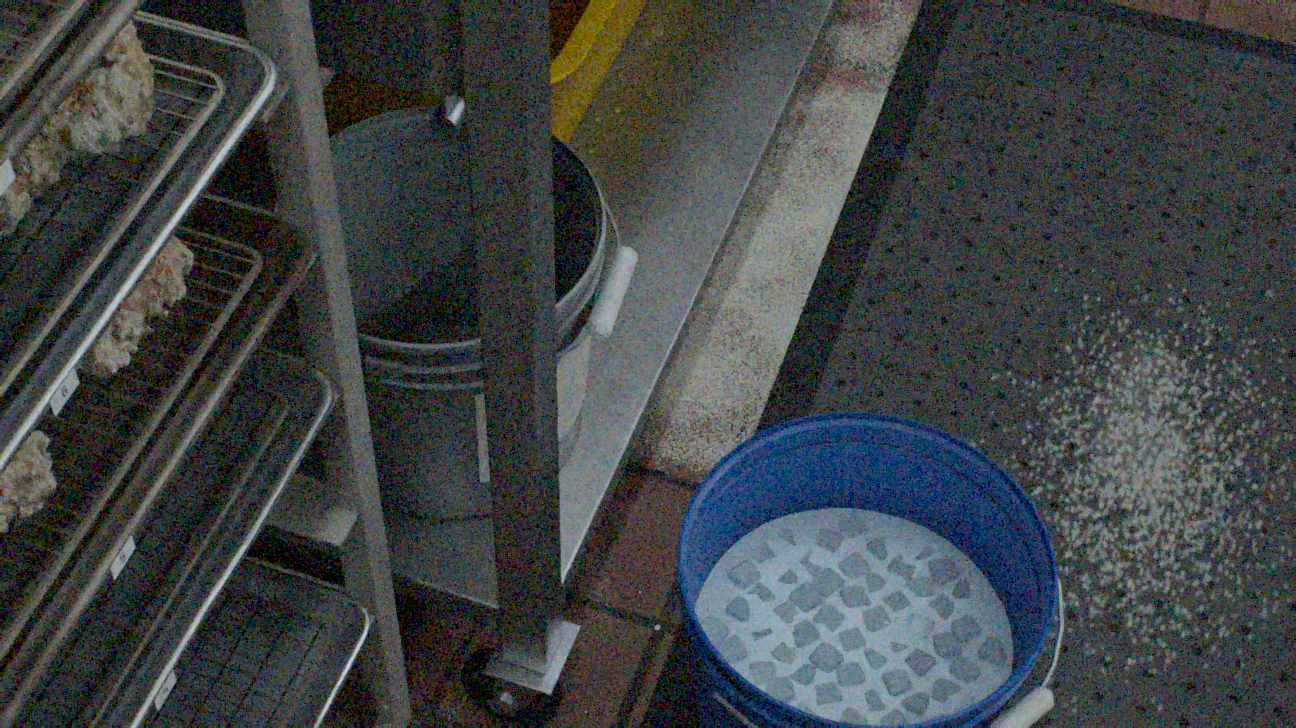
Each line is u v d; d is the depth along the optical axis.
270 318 1.035
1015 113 2.203
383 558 1.360
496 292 1.248
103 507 0.979
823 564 1.610
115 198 0.915
